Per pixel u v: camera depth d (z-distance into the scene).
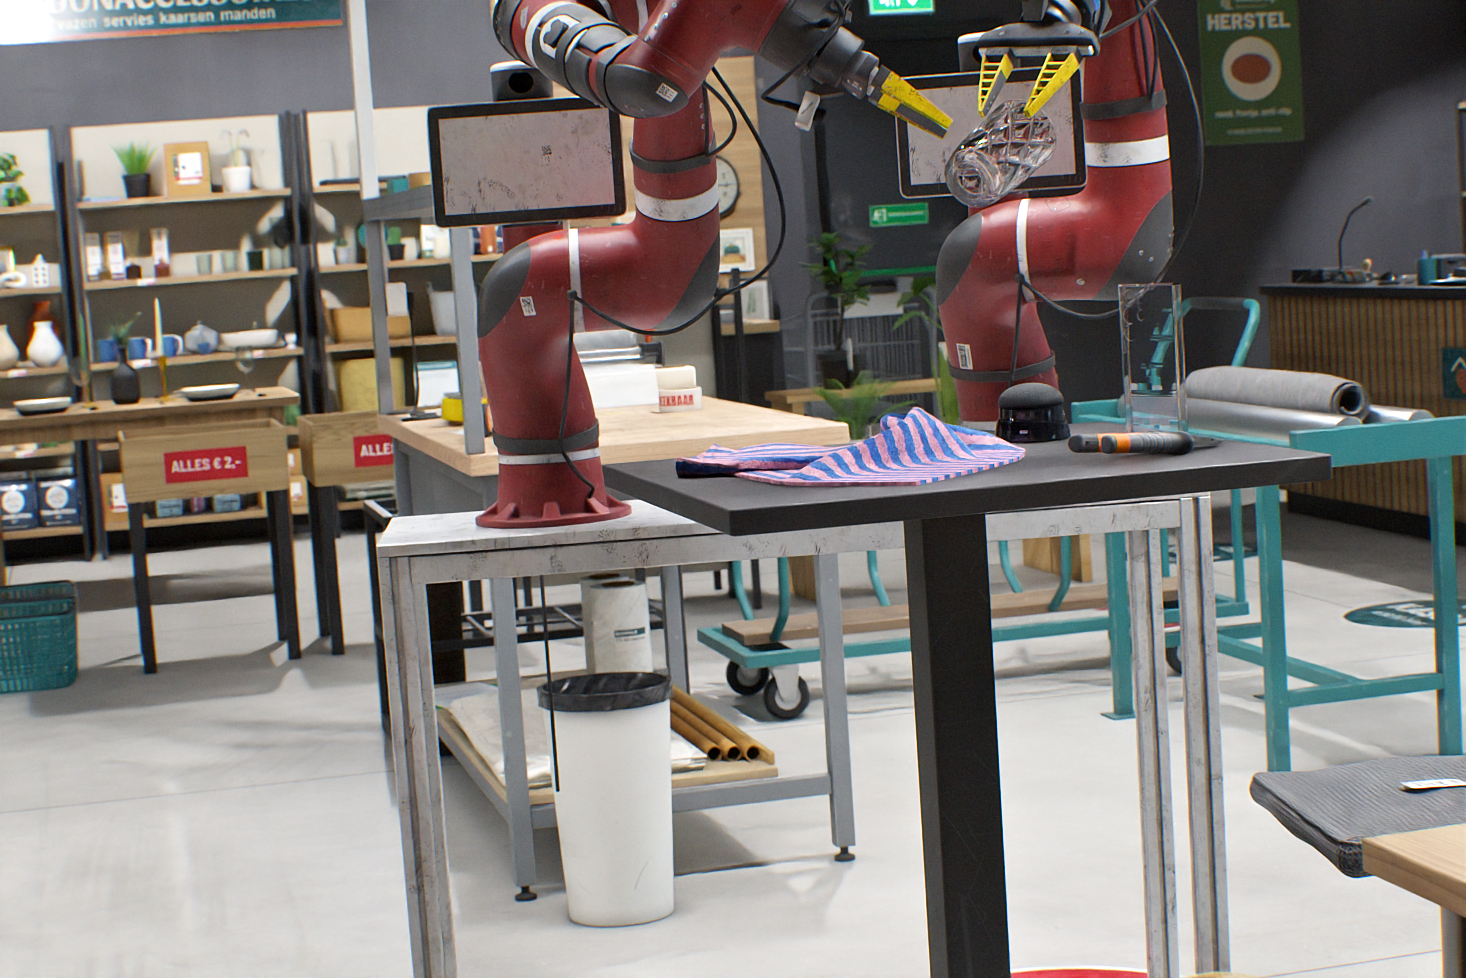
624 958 4.717
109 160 12.068
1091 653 7.628
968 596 2.754
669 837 4.989
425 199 5.352
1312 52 13.486
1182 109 13.337
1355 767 3.134
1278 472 2.540
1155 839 3.822
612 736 4.881
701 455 2.926
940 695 2.755
